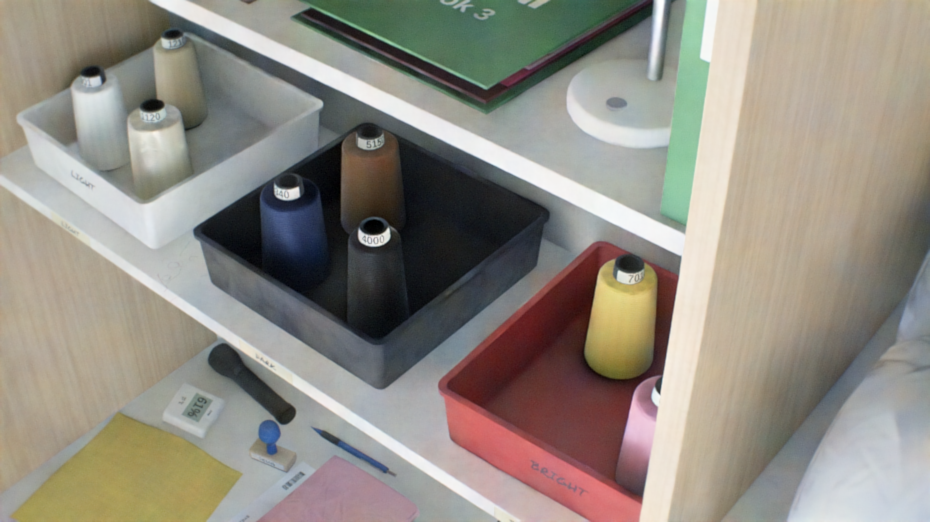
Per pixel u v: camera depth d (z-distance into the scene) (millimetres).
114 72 1375
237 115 1414
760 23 461
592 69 824
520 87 827
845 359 817
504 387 1089
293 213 1118
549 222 1244
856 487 582
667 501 632
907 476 573
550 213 1237
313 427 1667
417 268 1212
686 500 653
